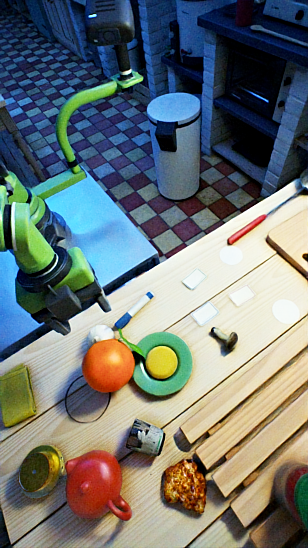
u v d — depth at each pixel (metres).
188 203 1.890
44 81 3.144
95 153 2.300
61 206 0.871
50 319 0.361
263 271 0.636
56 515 0.436
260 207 0.740
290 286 0.610
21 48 3.774
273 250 0.664
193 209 1.857
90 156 2.284
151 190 1.992
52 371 0.559
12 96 3.027
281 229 0.668
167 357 0.527
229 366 0.533
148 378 0.519
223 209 1.831
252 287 0.617
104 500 0.395
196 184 1.857
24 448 0.489
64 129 0.625
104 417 0.505
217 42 1.486
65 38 3.380
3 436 0.503
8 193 0.291
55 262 0.345
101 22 0.459
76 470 0.416
